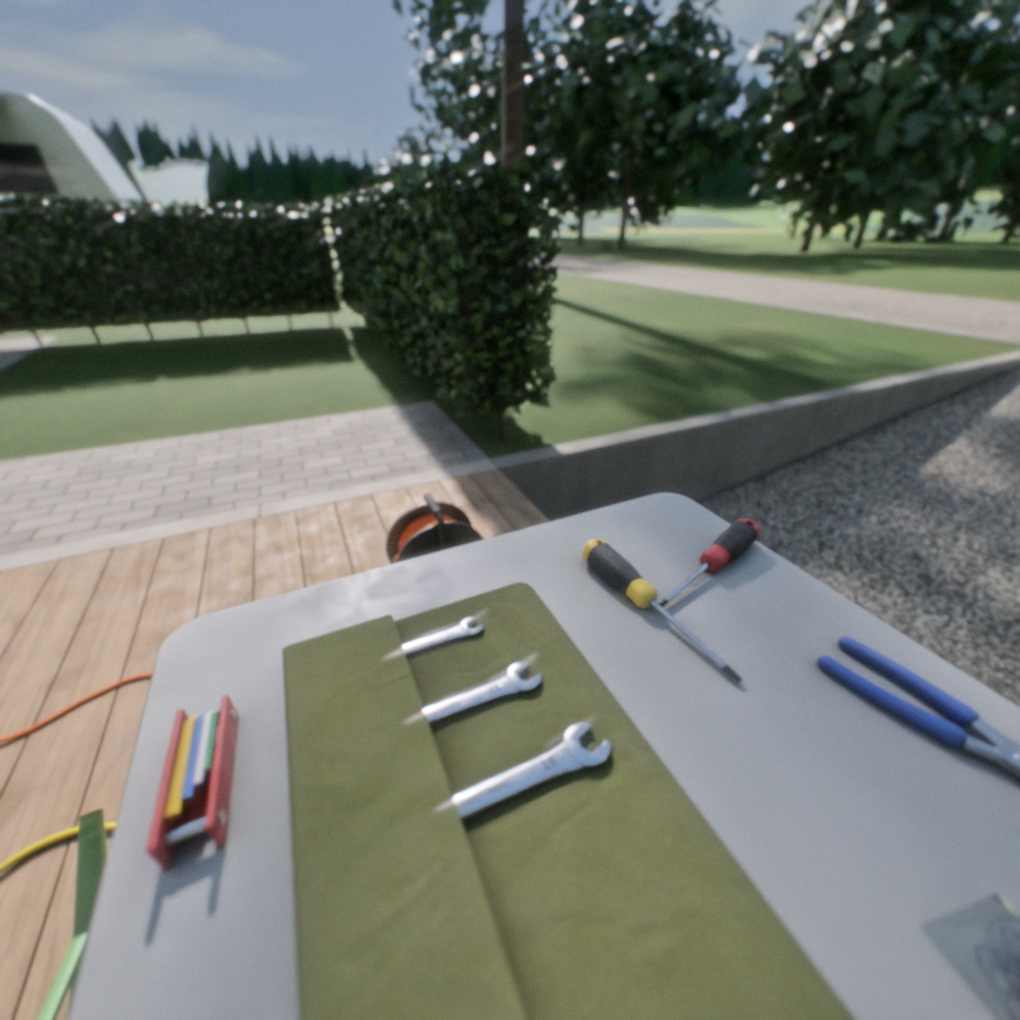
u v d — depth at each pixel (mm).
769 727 376
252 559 1688
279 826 315
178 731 344
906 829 314
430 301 2516
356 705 371
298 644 424
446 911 261
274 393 3321
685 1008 240
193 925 272
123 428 2752
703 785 337
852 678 402
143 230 4281
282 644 449
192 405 3099
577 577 533
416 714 364
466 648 439
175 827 310
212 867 295
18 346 4501
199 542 1777
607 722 375
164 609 1471
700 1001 243
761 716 384
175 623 1420
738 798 330
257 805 326
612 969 252
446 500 2045
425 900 265
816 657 436
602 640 453
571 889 282
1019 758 342
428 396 3271
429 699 393
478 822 313
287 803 327
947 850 304
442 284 2255
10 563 1671
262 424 2813
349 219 4205
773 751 359
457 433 2697
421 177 2060
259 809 324
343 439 2621
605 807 321
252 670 423
